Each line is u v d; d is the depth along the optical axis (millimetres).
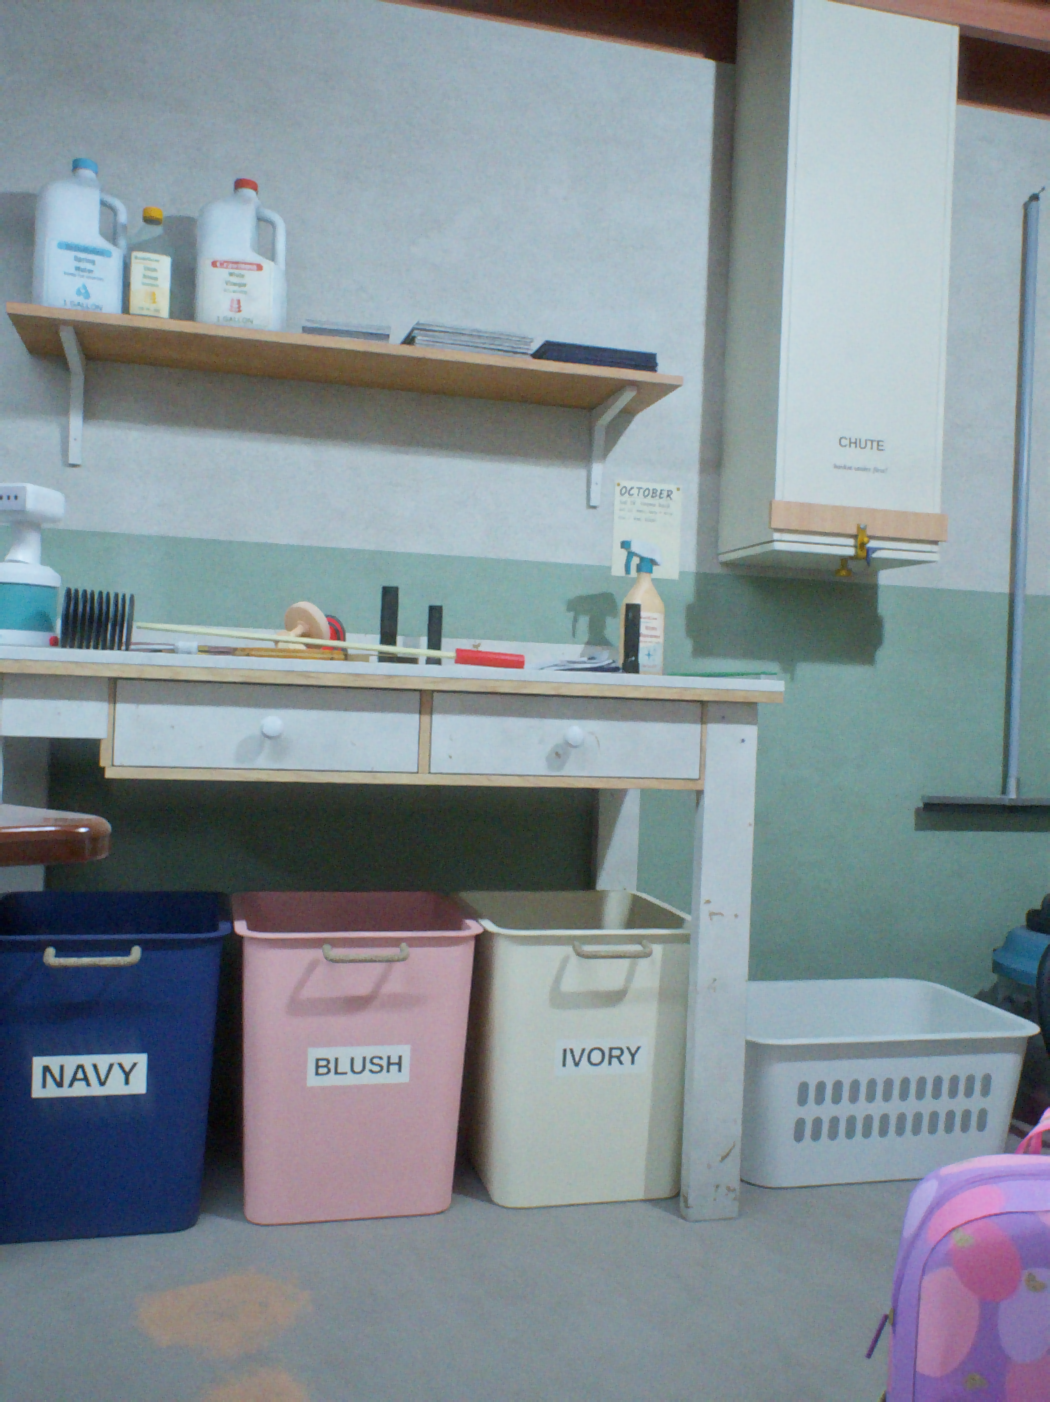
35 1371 1480
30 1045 1801
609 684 1905
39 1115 1809
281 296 2204
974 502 2777
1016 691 2748
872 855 2722
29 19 2274
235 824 2380
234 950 2382
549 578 2532
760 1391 1498
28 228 2277
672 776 1965
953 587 2766
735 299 2575
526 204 2512
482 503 2495
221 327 2113
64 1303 1644
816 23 2369
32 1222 1815
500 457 2504
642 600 2395
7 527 2273
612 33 2600
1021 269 2802
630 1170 2045
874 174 2403
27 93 2274
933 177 2435
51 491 1817
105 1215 1840
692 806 2615
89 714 1744
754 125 2515
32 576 1797
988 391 2784
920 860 2752
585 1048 2013
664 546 2592
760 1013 2503
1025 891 2820
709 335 2614
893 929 2737
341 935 1893
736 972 1994
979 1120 2209
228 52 2363
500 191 2498
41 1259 1766
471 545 2491
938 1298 1069
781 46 2405
